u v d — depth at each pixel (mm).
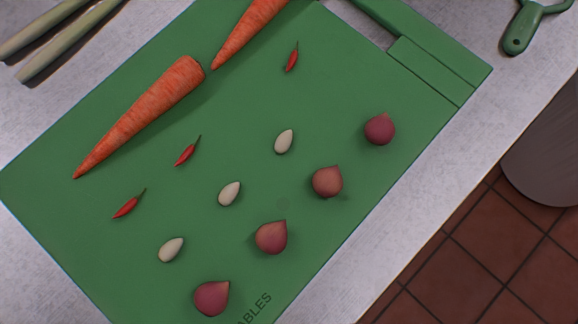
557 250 1323
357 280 442
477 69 500
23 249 450
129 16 533
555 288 1290
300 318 431
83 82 506
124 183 459
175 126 478
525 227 1343
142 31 527
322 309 434
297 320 431
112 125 478
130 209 445
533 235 1336
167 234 443
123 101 486
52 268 444
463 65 501
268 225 424
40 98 500
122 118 459
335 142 473
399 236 456
